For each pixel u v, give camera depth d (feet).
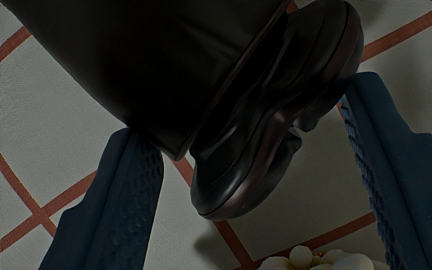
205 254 0.578
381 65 0.509
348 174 0.546
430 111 0.523
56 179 0.554
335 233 0.568
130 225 0.328
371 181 0.281
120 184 0.341
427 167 0.254
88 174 0.552
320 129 0.531
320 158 0.541
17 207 0.567
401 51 0.504
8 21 0.502
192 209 0.561
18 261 0.591
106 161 0.376
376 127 0.304
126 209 0.329
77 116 0.532
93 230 0.299
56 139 0.540
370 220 0.562
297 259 0.460
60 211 0.566
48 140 0.541
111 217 0.308
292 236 0.569
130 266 0.311
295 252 0.464
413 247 0.210
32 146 0.543
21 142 0.542
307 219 0.562
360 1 0.490
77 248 0.283
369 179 0.287
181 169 0.547
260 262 0.580
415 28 0.496
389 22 0.495
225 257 0.579
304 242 0.571
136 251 0.332
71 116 0.532
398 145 0.278
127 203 0.338
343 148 0.537
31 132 0.539
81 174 0.552
